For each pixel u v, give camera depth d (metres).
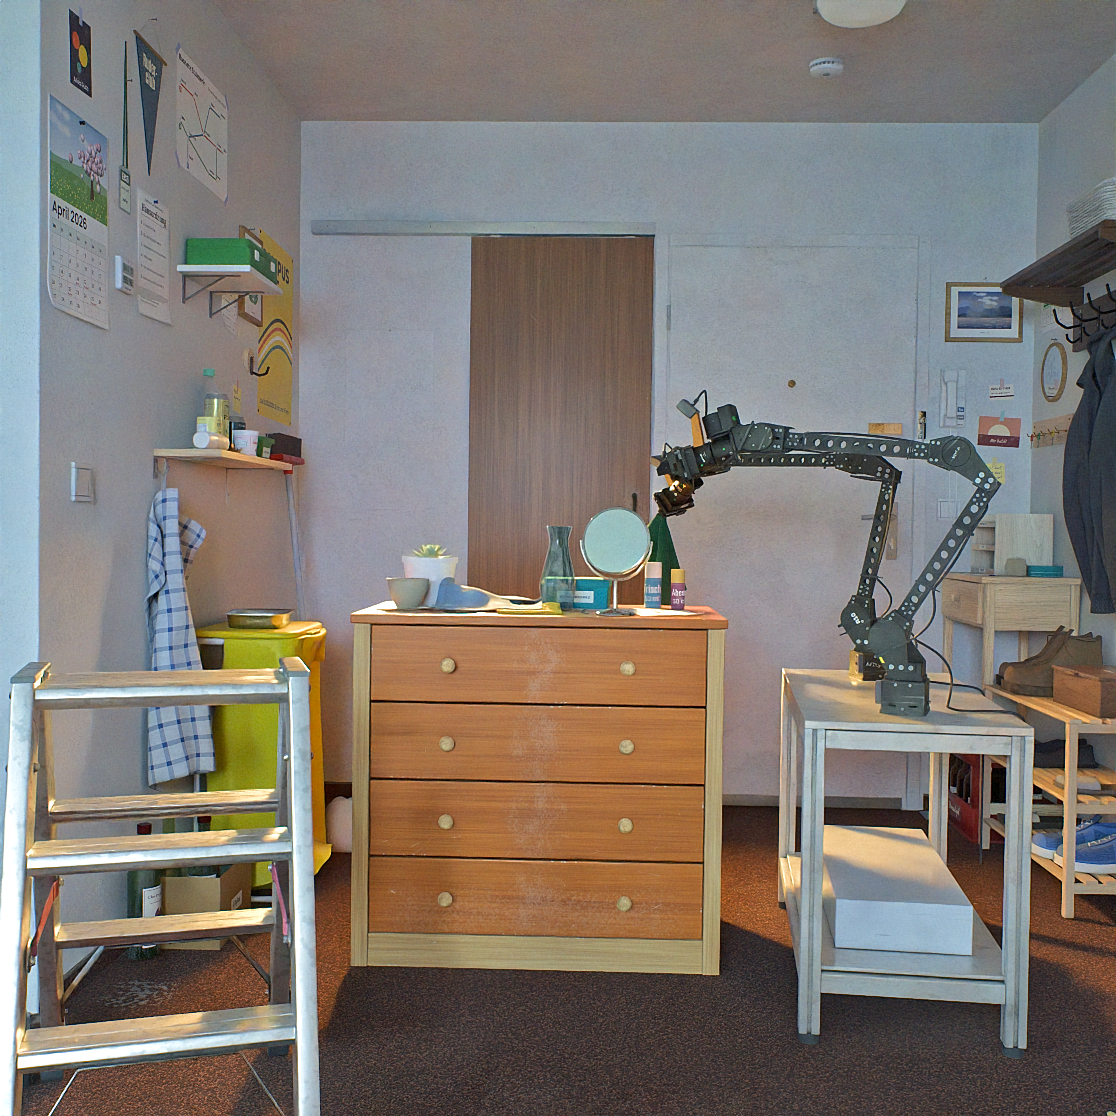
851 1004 2.548
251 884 3.157
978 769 3.880
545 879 2.712
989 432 4.296
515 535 4.320
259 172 3.831
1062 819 3.716
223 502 3.512
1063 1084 2.191
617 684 2.696
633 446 4.298
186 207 3.165
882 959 2.396
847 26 3.322
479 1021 2.434
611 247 4.284
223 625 3.321
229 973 2.675
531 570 4.321
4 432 2.353
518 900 2.715
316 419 4.372
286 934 1.802
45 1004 2.079
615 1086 2.159
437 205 4.339
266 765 3.181
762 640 4.314
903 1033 2.404
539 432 4.308
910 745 2.308
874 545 2.988
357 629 2.708
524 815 2.710
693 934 2.704
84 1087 2.128
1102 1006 2.556
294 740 1.824
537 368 4.302
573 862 2.709
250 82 3.719
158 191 2.964
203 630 3.159
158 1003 2.503
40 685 1.792
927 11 3.361
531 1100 2.102
